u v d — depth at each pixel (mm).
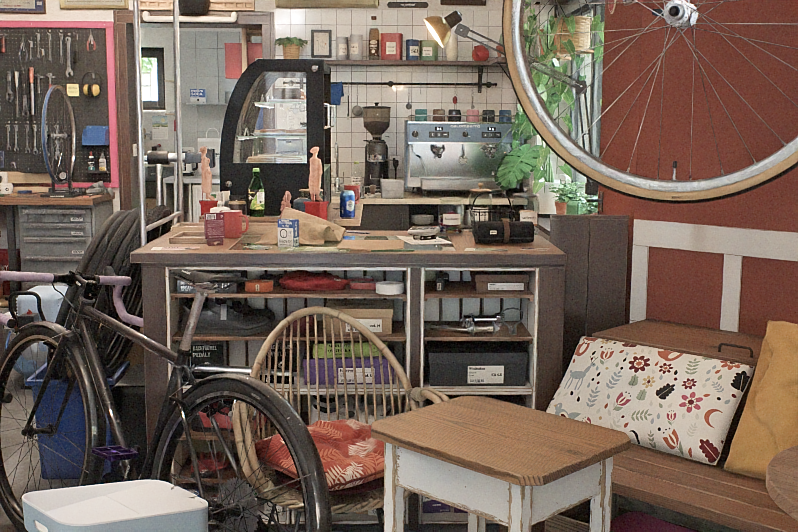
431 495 2198
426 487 2206
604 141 3963
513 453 2092
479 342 3465
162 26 6859
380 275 3534
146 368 3267
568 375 3146
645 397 2917
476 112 6362
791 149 1724
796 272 3124
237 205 4038
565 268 3554
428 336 3299
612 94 3830
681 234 3377
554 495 2100
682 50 3312
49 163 6159
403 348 3596
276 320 3545
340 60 6499
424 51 6578
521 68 1917
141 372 3874
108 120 6712
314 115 4273
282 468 2744
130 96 6763
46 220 6314
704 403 2816
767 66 3121
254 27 6893
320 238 3481
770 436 2621
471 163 6461
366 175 6633
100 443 3053
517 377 3333
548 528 2841
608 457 2133
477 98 6760
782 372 2662
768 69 3119
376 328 3328
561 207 5207
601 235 3539
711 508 2456
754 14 3132
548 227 5094
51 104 6688
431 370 3318
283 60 4236
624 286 3568
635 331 3264
